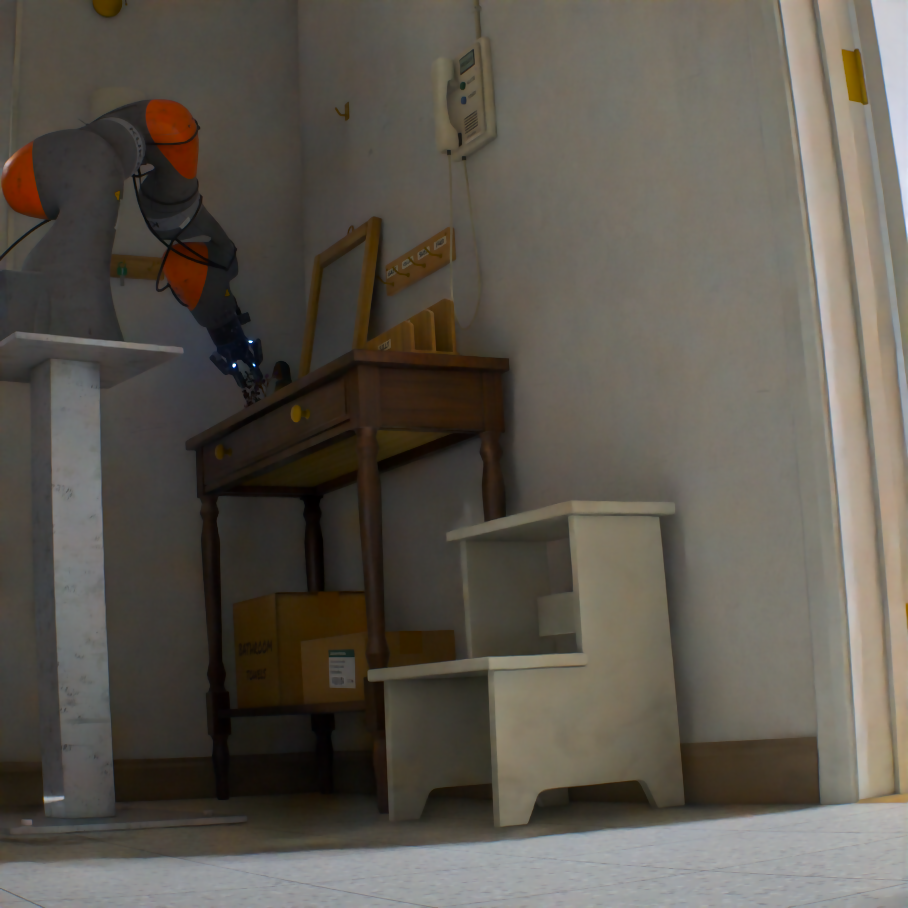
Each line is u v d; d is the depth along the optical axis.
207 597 3.643
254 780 3.715
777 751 2.349
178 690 3.685
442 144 3.269
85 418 2.848
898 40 2.474
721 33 2.554
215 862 1.919
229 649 3.766
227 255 3.593
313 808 3.084
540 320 3.032
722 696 2.497
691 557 2.588
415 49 3.544
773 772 2.352
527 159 3.094
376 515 2.910
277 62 4.123
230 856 2.004
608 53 2.851
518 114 3.130
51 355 2.810
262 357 3.704
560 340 2.967
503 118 3.182
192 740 3.677
